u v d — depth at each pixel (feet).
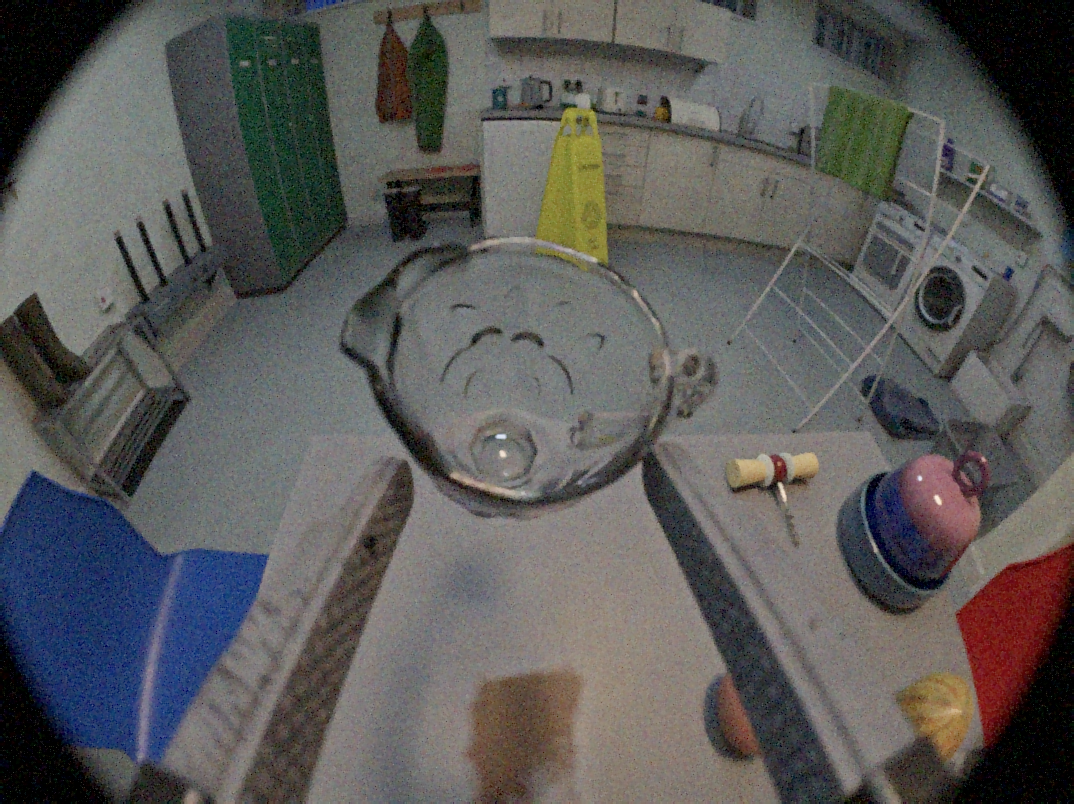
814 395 5.109
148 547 1.508
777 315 6.712
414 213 8.133
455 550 1.077
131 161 3.305
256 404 4.786
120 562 1.304
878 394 4.820
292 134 6.082
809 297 7.468
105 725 0.743
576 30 5.654
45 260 2.230
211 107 4.010
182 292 4.789
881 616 0.841
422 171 8.342
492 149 6.885
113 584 1.219
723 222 8.025
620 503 1.194
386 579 1.003
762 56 6.082
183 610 1.535
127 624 1.218
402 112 7.349
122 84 2.389
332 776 0.606
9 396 1.904
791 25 5.206
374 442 1.346
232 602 1.640
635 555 1.071
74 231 2.628
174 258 4.962
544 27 5.538
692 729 0.717
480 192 9.359
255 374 5.240
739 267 8.185
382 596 0.967
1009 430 4.310
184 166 4.582
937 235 5.065
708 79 6.841
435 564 1.044
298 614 0.173
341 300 6.695
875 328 6.832
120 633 1.150
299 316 6.362
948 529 0.668
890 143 2.162
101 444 3.622
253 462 4.097
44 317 2.182
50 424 2.262
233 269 6.473
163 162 4.029
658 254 8.288
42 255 2.155
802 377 5.398
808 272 8.564
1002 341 4.533
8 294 1.707
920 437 4.426
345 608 0.206
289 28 4.582
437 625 0.922
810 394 5.121
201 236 5.210
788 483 1.232
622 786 0.631
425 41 6.070
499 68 6.965
